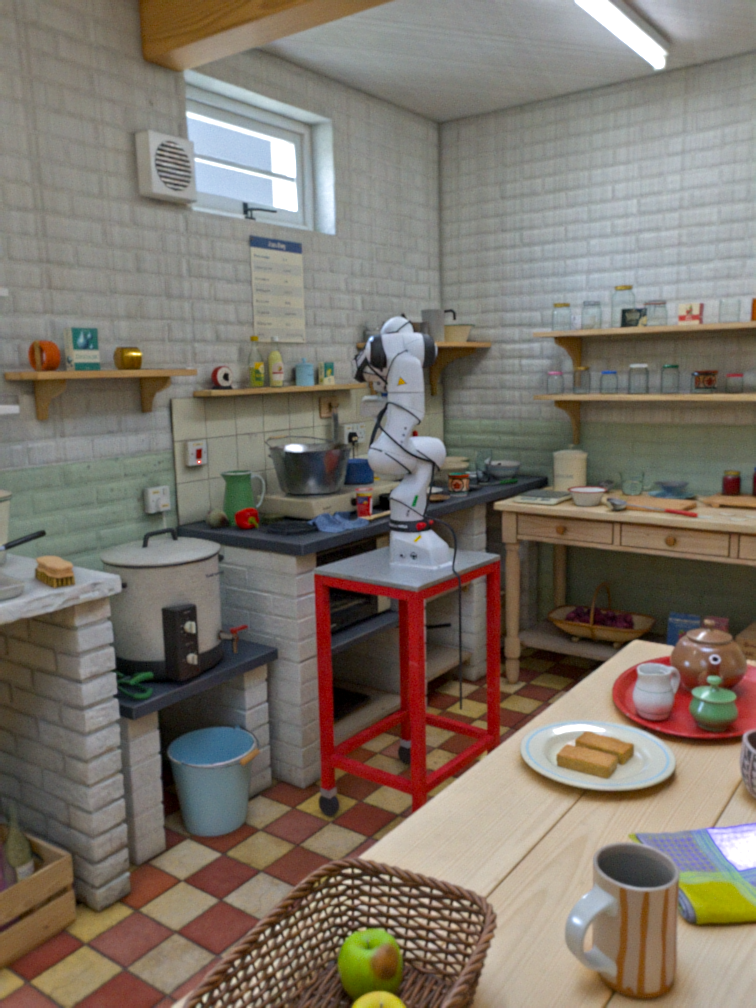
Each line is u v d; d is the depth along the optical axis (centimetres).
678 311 366.1
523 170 398.4
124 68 272.6
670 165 359.7
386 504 326.3
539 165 393.5
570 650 361.8
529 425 415.4
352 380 380.6
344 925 92.5
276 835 258.7
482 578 376.1
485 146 408.1
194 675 248.4
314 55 326.4
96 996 195.1
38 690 226.3
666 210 363.3
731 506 341.7
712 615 376.3
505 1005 84.9
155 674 247.5
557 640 374.5
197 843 255.5
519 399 416.8
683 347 367.2
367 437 390.8
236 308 319.8
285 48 318.8
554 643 370.6
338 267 366.2
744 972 89.0
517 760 136.2
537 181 395.2
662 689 148.1
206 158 321.4
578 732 142.2
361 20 294.9
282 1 241.4
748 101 339.5
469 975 75.5
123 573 244.1
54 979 200.9
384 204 389.4
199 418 307.3
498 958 91.5
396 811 270.8
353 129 367.2
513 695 362.6
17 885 205.8
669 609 387.3
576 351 389.5
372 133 378.2
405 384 248.3
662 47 318.0
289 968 90.7
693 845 109.4
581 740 136.8
